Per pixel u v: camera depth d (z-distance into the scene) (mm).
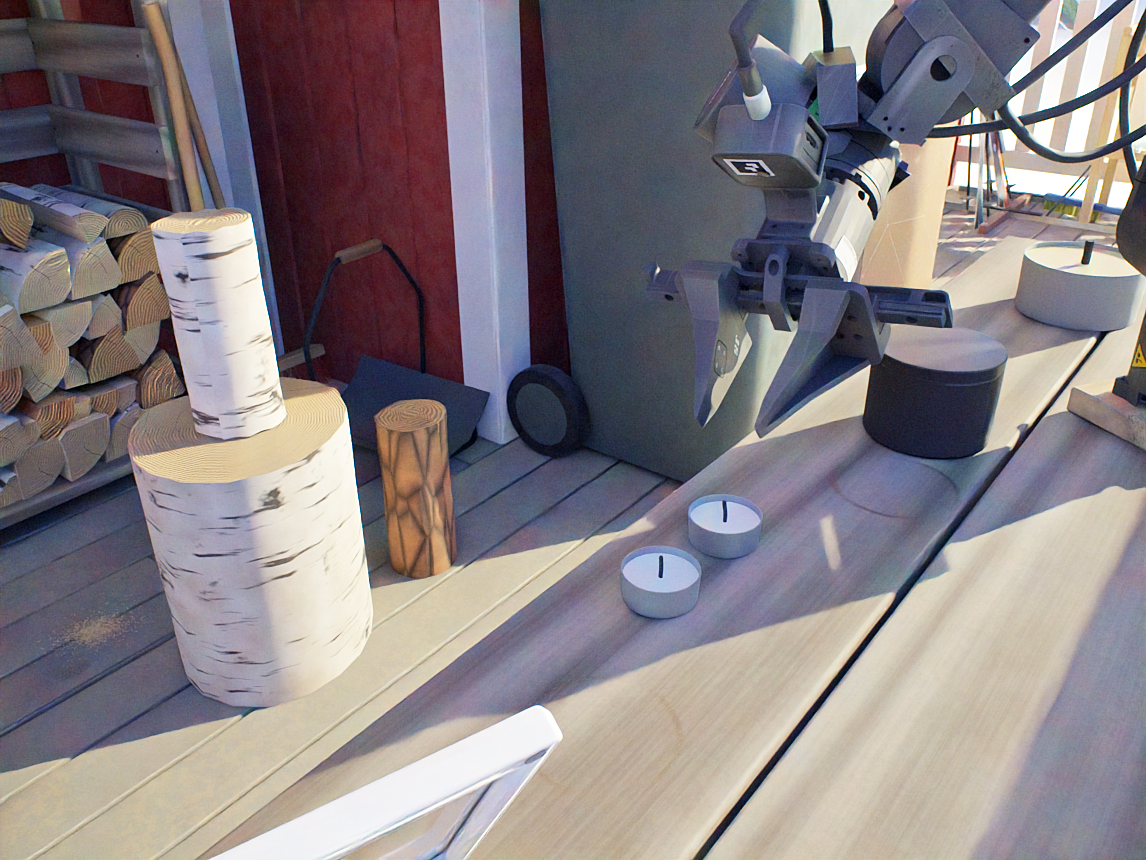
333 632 1438
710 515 507
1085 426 615
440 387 2143
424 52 1860
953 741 382
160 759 1331
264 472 1264
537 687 411
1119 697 402
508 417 2110
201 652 1390
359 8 1924
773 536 509
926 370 555
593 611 456
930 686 409
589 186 1766
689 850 339
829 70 521
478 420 2071
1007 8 491
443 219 1998
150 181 2250
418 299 2103
